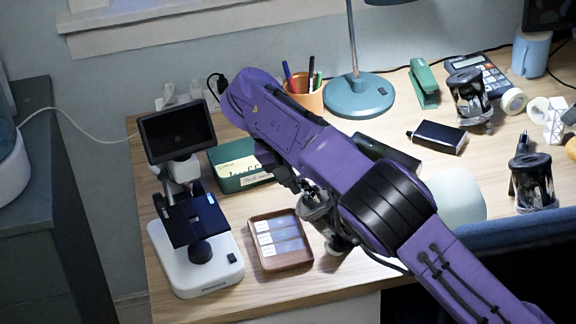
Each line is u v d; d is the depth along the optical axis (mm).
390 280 1458
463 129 1739
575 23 1797
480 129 1735
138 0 1694
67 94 1810
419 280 971
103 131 1892
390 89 1824
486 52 1939
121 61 1787
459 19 1906
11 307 1546
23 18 1675
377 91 1818
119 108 1862
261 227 1558
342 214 949
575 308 1459
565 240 1313
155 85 1844
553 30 1984
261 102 1150
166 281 1482
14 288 1517
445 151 1682
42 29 1700
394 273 1461
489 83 1828
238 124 1204
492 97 1800
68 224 1682
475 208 1447
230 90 1200
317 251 1512
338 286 1448
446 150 1679
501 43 1976
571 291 1418
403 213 921
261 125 1137
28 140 1580
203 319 1418
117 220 2069
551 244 1312
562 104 1632
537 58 1819
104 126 1884
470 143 1704
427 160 1674
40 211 1432
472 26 1926
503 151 1680
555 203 1501
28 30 1694
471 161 1664
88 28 1665
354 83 1804
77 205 1880
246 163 1690
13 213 1432
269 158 1286
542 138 1701
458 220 1443
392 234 923
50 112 1649
